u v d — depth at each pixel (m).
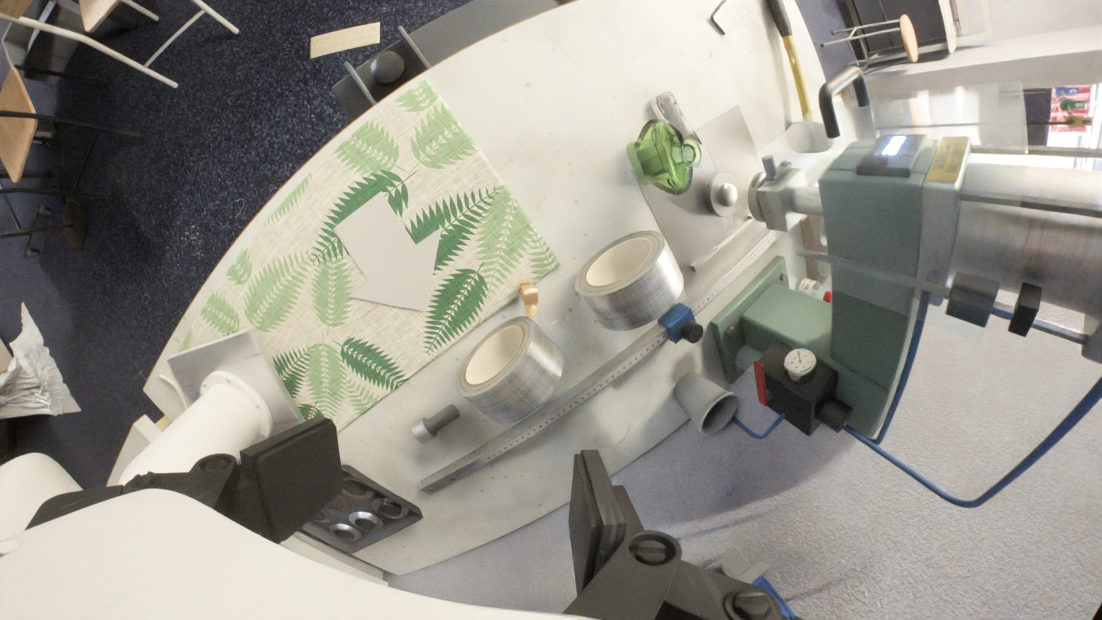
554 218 0.335
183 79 0.601
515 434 0.387
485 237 0.323
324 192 0.266
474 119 0.284
